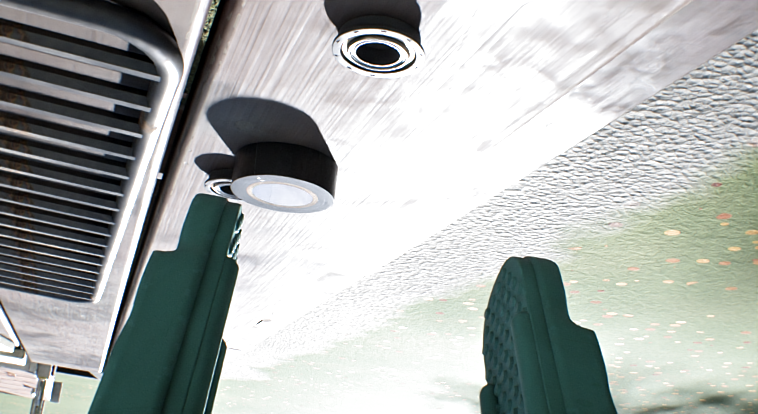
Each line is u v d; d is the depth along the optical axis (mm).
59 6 278
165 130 401
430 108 346
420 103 342
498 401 171
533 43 288
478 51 298
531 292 168
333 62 317
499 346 176
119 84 346
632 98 932
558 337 156
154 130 371
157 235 577
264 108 362
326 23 291
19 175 474
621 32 275
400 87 331
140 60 316
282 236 546
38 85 363
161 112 351
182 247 155
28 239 589
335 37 288
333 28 293
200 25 305
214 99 359
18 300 900
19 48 331
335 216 495
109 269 653
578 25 274
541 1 264
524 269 174
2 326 1112
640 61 853
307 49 309
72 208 511
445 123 358
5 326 1114
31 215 532
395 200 457
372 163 410
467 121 354
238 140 400
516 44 290
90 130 408
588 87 920
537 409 141
